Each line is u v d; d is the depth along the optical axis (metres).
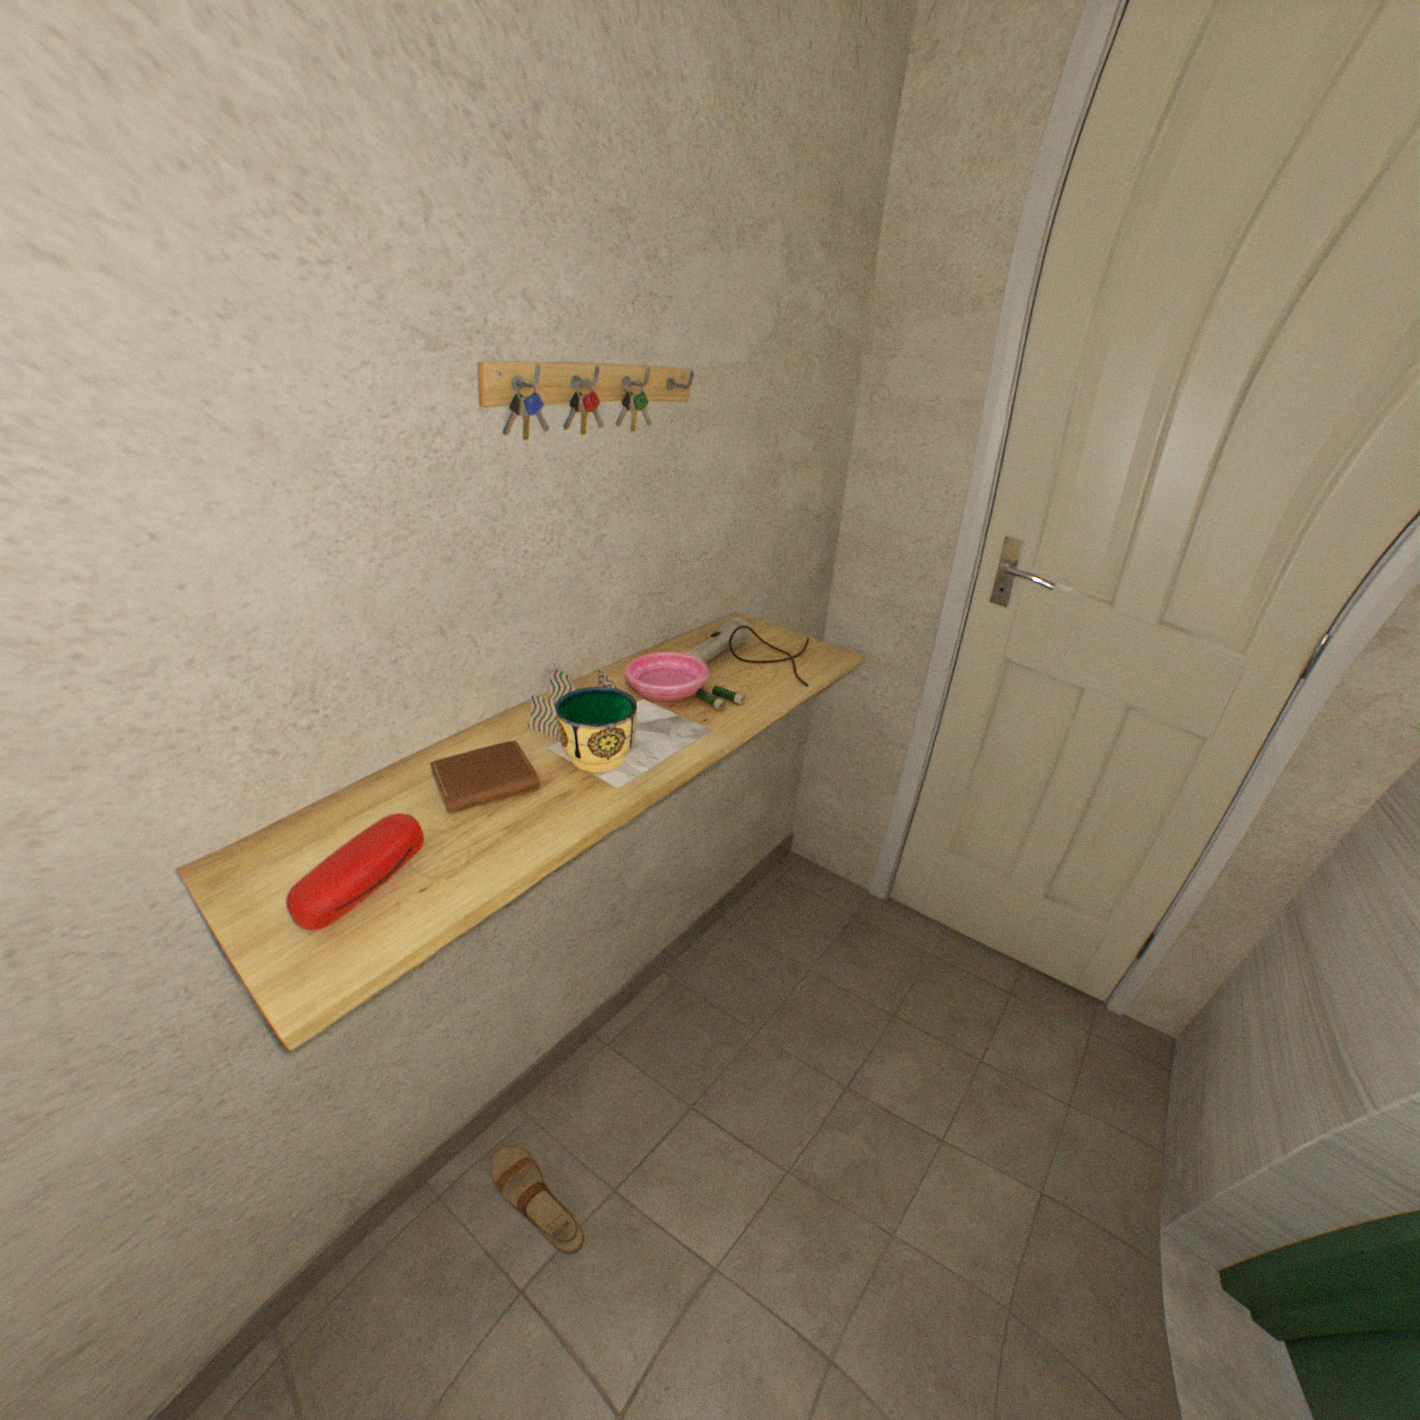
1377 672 0.932
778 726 1.600
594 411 0.718
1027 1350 0.891
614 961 1.354
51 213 0.365
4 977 0.462
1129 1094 1.310
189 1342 0.749
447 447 0.613
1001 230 0.986
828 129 0.867
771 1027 1.453
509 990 1.072
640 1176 1.109
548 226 0.584
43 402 0.375
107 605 0.420
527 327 0.622
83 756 0.440
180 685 0.475
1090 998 1.568
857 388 1.280
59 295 0.371
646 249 0.698
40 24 0.359
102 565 0.411
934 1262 0.996
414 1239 0.939
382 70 0.447
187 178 0.392
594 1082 1.277
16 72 0.356
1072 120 0.878
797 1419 0.805
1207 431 0.942
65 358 0.376
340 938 0.487
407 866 0.574
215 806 0.535
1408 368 0.811
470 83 0.489
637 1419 0.791
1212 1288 0.989
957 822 1.627
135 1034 0.543
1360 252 0.797
